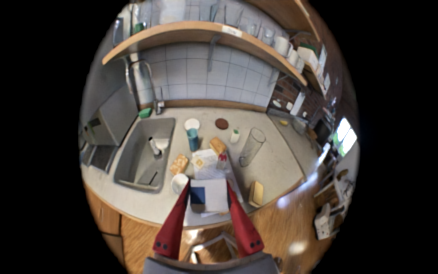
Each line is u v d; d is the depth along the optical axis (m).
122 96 0.255
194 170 0.321
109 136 0.193
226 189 0.114
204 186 0.114
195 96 0.582
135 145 0.387
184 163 0.301
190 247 0.540
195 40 0.321
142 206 0.177
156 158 0.486
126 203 0.149
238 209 0.080
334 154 1.438
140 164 0.412
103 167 0.136
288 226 0.743
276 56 0.228
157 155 0.482
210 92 0.587
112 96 0.174
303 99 0.736
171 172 0.279
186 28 0.147
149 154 0.478
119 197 0.143
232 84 0.574
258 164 0.387
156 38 0.163
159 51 0.316
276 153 0.453
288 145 0.551
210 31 0.177
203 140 0.426
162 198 0.224
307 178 0.352
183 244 0.583
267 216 0.897
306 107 0.860
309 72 0.358
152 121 0.466
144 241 0.409
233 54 0.435
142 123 0.447
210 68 0.472
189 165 0.330
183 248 0.551
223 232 0.724
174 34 0.179
